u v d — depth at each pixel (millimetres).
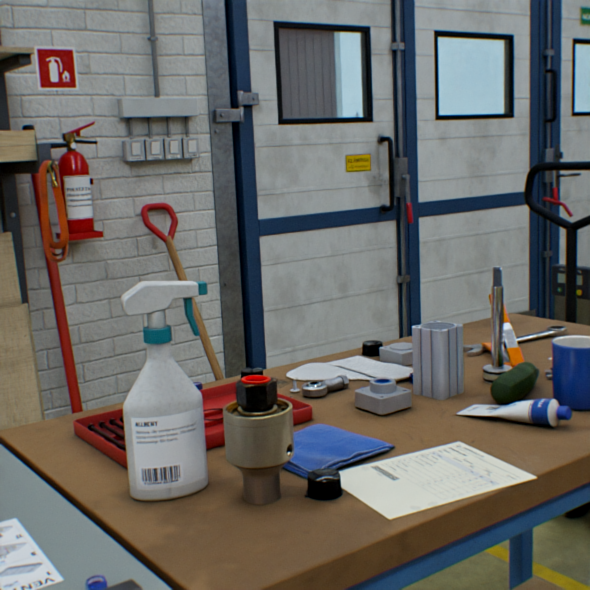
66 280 3071
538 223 4629
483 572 2520
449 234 4228
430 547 909
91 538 894
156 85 3162
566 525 2797
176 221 3233
